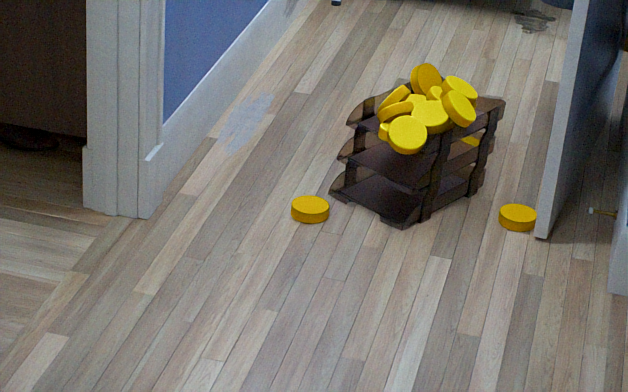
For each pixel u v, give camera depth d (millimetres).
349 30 4611
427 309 3086
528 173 3745
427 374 2860
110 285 3073
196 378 2784
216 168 3627
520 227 3436
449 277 3219
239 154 3711
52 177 3510
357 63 4357
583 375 2901
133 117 3221
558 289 3208
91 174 3329
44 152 3631
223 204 3452
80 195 3436
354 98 4107
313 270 3199
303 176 3625
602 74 3768
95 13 3120
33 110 3440
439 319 3053
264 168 3648
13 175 3503
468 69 4383
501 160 3805
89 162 3315
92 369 2785
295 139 3822
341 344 2935
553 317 3097
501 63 4451
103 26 3130
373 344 2944
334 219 3427
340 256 3266
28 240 3221
